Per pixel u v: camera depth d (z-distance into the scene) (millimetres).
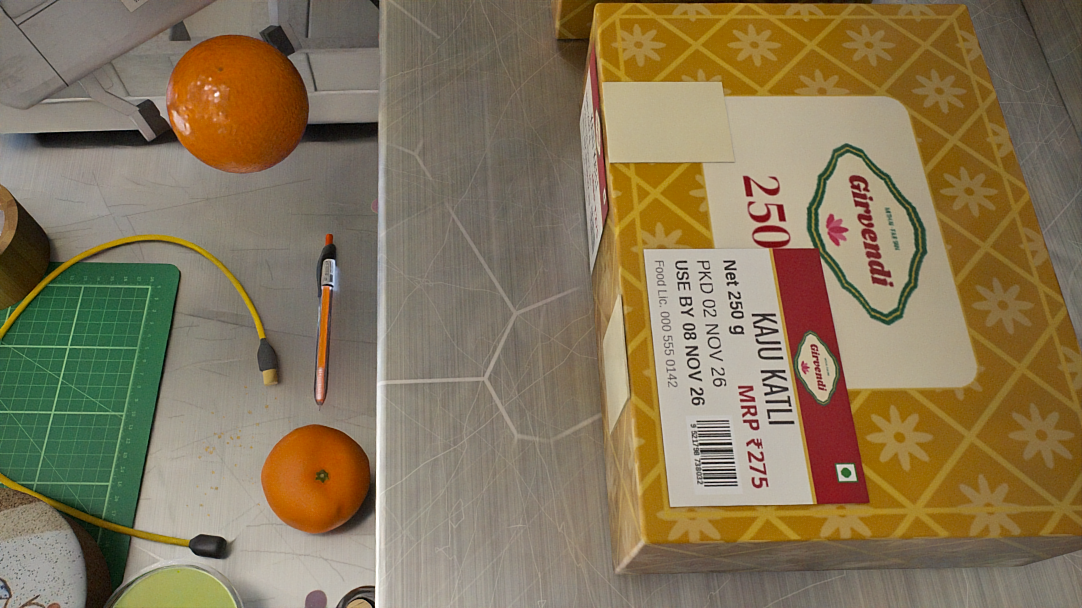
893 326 193
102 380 632
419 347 235
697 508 174
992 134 217
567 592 209
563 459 223
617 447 201
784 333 191
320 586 578
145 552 584
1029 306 196
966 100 221
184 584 544
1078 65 269
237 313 661
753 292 195
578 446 224
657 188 207
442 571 210
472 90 273
